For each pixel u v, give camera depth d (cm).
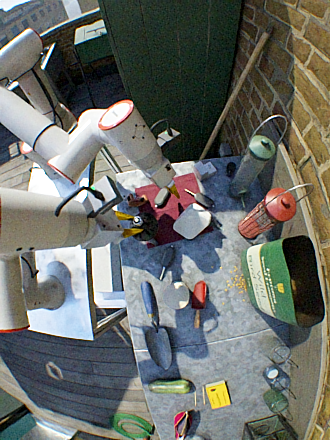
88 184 73.6
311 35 20.6
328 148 32.2
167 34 48.5
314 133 35.3
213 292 57.0
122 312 91.9
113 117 30.1
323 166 35.5
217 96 83.7
